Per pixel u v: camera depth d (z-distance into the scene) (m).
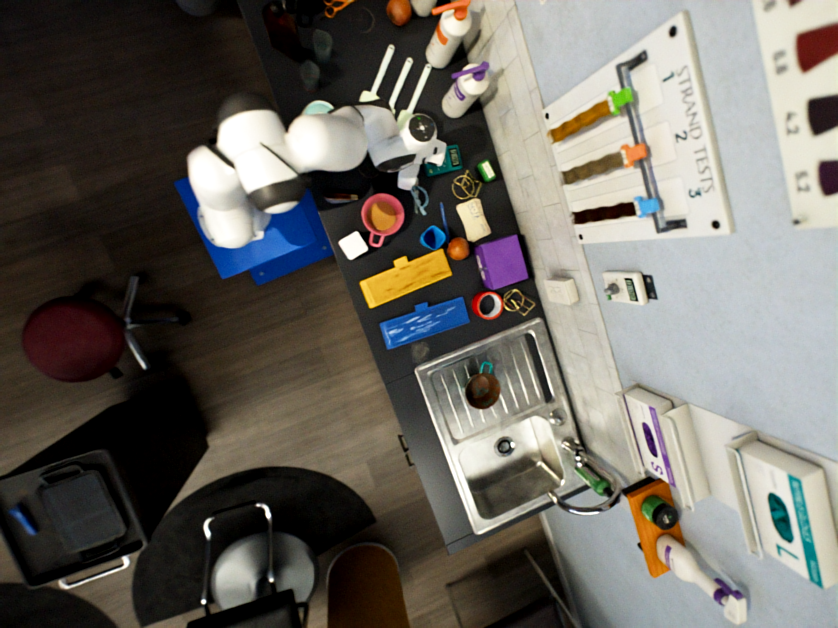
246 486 2.279
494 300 1.467
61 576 1.374
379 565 2.290
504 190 1.432
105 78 1.968
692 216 0.754
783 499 0.741
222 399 2.217
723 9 0.599
